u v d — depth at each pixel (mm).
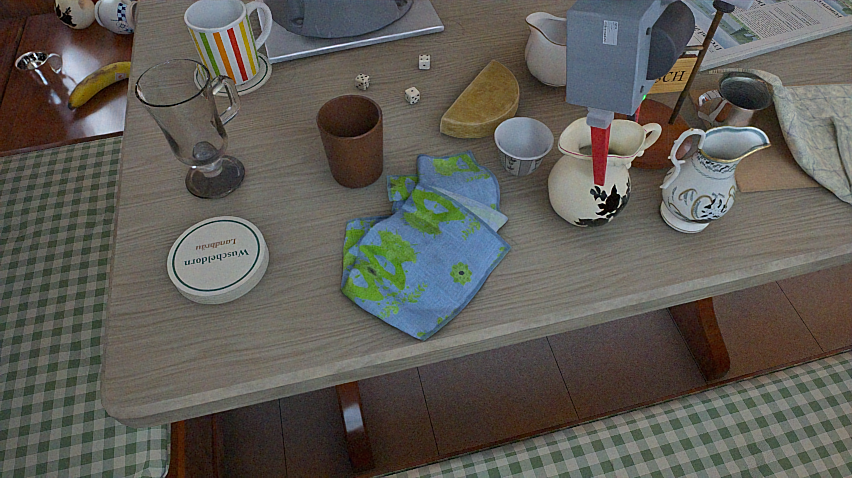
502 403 1313
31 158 1088
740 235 651
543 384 1340
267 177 698
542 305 597
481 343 589
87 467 757
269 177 698
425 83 801
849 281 1507
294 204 674
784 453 770
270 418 1290
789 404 810
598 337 1411
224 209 669
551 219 663
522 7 911
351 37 843
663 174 704
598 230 654
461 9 907
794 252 637
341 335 576
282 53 820
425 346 573
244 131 744
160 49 846
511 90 751
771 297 1478
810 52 852
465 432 1274
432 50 845
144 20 889
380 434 1271
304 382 560
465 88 795
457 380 1345
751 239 647
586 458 767
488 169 678
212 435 1143
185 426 837
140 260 627
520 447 782
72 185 1042
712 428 791
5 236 979
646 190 689
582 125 590
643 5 434
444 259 604
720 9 428
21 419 790
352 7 816
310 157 718
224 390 544
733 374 1355
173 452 803
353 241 633
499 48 848
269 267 622
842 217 667
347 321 585
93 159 1083
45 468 755
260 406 1305
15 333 864
